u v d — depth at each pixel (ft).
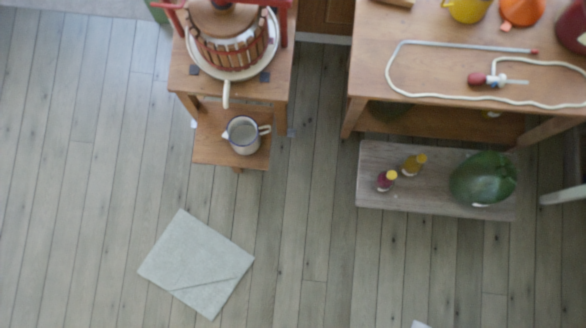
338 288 7.628
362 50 5.478
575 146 7.584
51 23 8.238
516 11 5.393
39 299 7.627
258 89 6.034
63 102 8.053
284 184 7.855
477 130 7.428
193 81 6.050
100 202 7.827
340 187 7.845
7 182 7.877
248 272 7.666
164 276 7.619
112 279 7.662
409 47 5.480
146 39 8.197
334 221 7.771
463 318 7.563
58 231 7.767
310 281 7.644
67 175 7.888
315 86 8.078
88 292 7.637
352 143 7.944
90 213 7.804
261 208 7.803
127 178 7.878
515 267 7.666
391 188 6.982
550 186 7.836
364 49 5.480
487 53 5.466
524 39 5.486
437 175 7.005
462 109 7.474
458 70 5.441
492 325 7.548
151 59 8.150
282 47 6.097
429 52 5.471
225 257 7.656
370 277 7.650
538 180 7.850
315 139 7.955
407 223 7.763
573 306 7.585
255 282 7.645
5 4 8.284
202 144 6.872
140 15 8.255
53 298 7.627
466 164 7.025
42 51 8.172
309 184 7.854
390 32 5.505
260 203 7.814
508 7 5.426
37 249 7.730
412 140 7.947
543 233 7.736
